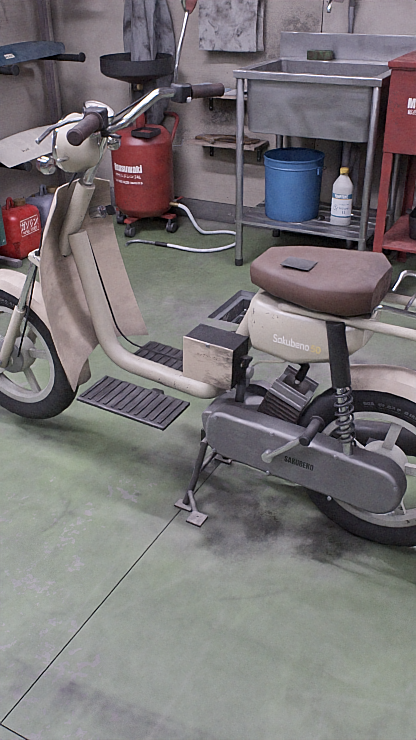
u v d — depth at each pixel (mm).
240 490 1887
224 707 1344
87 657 1444
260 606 1550
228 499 1856
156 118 3622
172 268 3232
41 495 1881
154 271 3205
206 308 2861
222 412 1649
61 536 1747
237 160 3016
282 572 1634
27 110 3713
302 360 1495
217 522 1782
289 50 3161
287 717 1324
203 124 3581
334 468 1556
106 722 1321
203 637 1482
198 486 1903
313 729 1303
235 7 3160
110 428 2144
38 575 1638
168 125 3677
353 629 1494
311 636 1480
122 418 2189
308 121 2823
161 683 1390
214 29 3252
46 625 1515
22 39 3571
